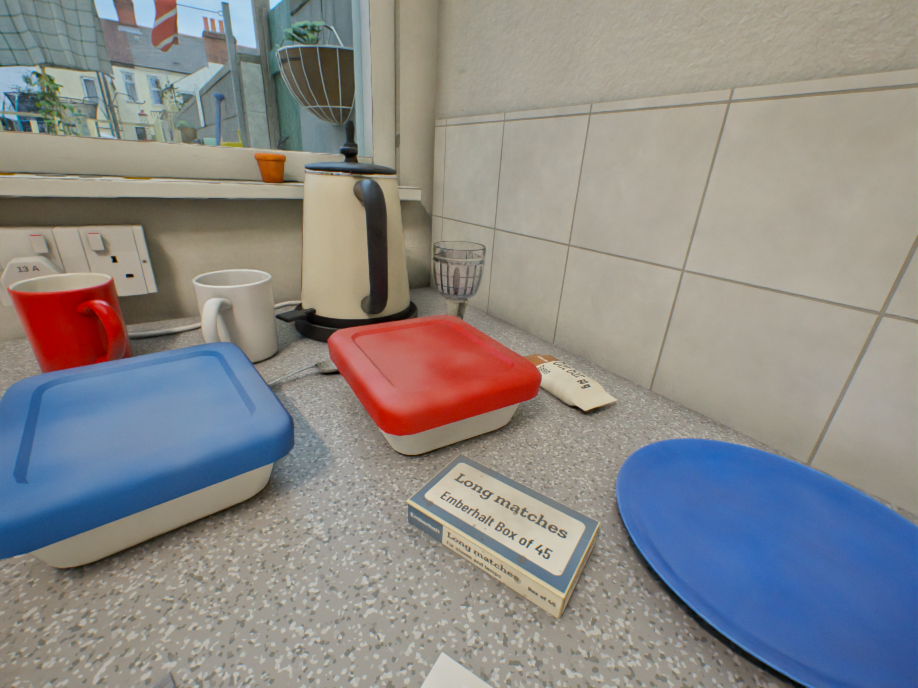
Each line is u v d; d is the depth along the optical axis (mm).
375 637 209
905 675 198
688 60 387
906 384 302
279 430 266
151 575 234
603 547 268
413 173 742
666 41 400
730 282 384
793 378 358
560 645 211
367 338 415
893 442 314
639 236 449
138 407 282
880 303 305
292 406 401
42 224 494
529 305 608
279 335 560
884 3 284
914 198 283
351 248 513
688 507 296
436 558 253
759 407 384
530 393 355
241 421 273
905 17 278
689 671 203
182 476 232
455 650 206
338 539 262
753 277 368
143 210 543
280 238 652
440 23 671
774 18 332
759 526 284
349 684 190
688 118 388
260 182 592
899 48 282
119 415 272
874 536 276
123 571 235
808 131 321
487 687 191
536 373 359
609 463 347
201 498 258
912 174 281
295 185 598
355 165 497
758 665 207
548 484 319
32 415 264
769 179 346
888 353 307
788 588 241
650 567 256
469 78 638
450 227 737
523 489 285
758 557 260
